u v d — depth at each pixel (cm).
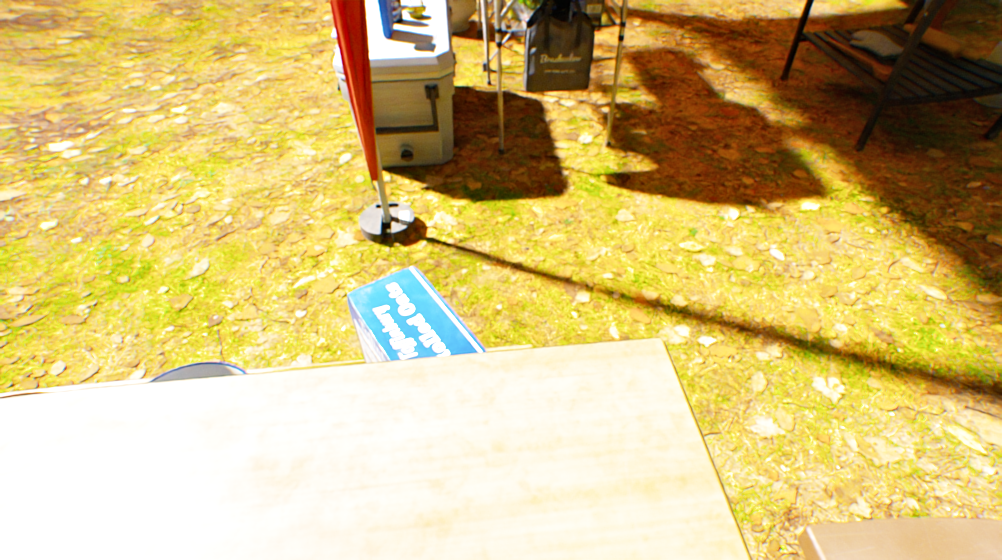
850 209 212.7
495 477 18.1
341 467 18.4
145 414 20.0
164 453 18.9
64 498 17.9
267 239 203.9
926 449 141.1
